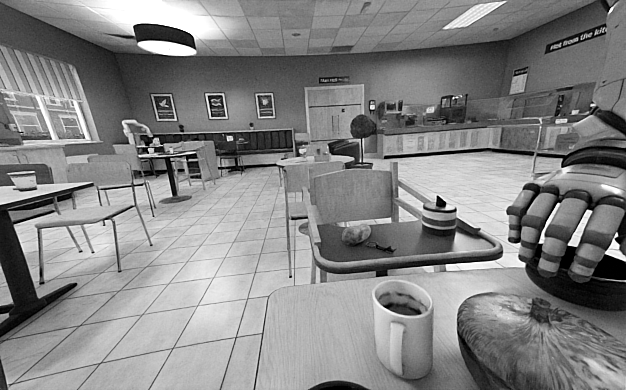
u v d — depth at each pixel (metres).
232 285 1.859
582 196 0.298
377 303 0.358
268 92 7.503
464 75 7.910
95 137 6.161
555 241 0.292
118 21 5.160
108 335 1.534
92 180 2.397
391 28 5.825
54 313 1.778
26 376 1.372
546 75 6.846
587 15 6.105
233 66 7.307
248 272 2.006
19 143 4.625
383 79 7.723
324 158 2.455
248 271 2.020
